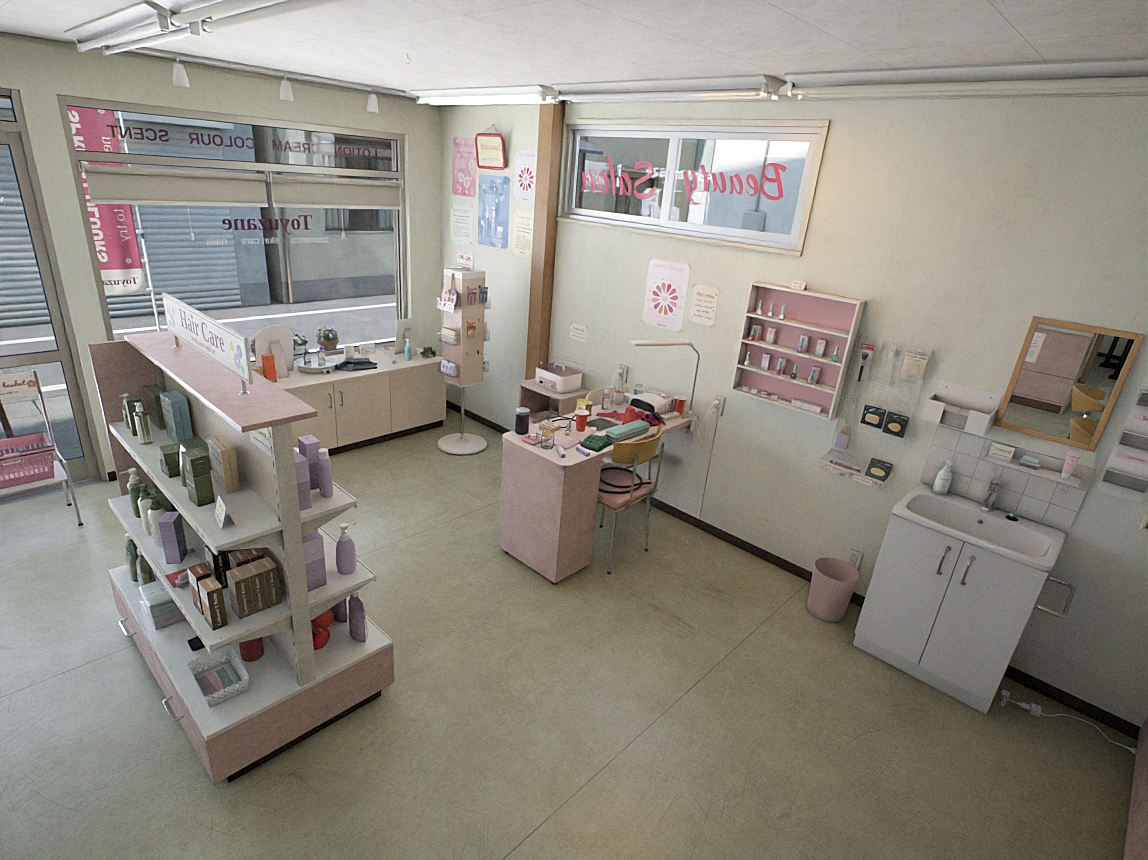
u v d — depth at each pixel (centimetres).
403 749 238.0
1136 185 231.3
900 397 303.2
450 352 465.5
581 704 264.7
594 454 322.6
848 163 297.0
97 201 359.1
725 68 253.0
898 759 250.8
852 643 313.8
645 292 394.8
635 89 307.2
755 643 308.4
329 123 434.6
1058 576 276.1
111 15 240.4
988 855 216.4
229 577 204.5
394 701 258.8
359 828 208.8
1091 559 266.4
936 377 291.7
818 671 293.6
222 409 191.2
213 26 213.5
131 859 194.5
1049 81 201.1
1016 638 256.4
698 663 292.6
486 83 356.3
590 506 337.4
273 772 225.2
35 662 263.7
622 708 264.4
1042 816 231.9
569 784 229.6
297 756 231.9
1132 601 260.0
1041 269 256.0
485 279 499.4
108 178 360.0
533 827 213.5
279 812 211.8
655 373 403.8
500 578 341.9
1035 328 260.4
